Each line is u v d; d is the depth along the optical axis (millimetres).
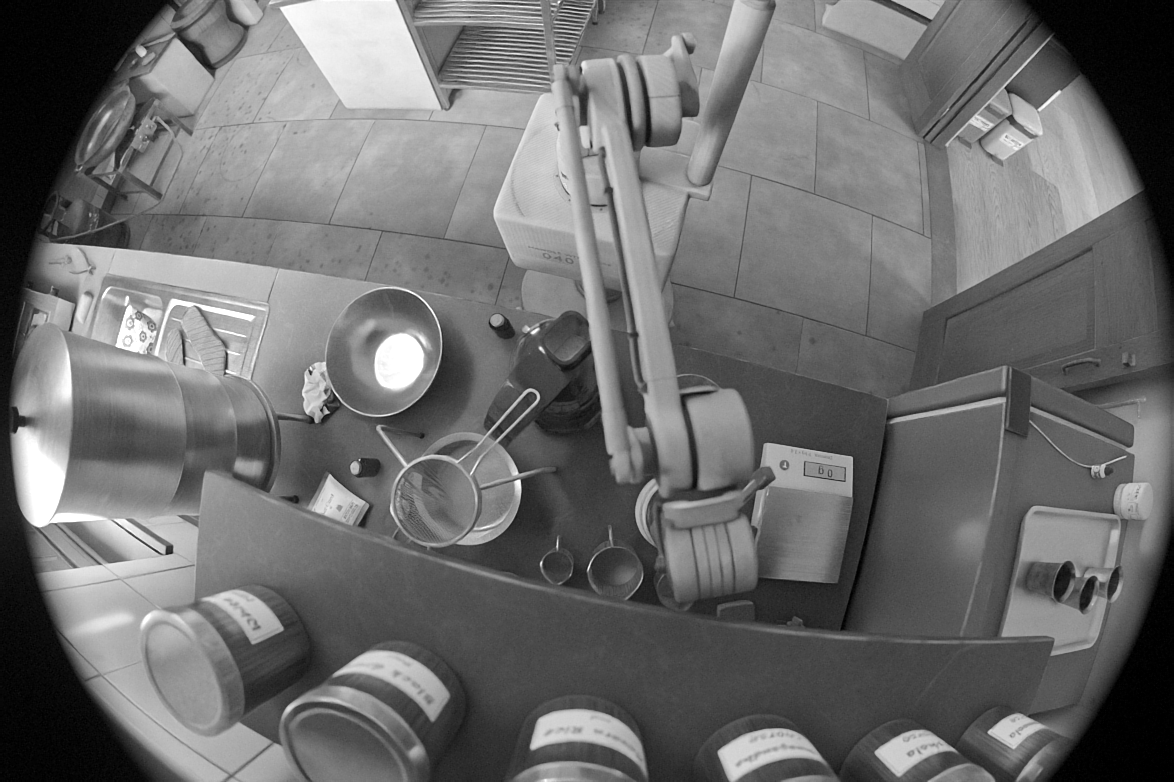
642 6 2082
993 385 676
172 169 2021
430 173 1965
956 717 361
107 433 410
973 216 1946
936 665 370
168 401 543
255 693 282
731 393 430
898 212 1943
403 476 726
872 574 941
